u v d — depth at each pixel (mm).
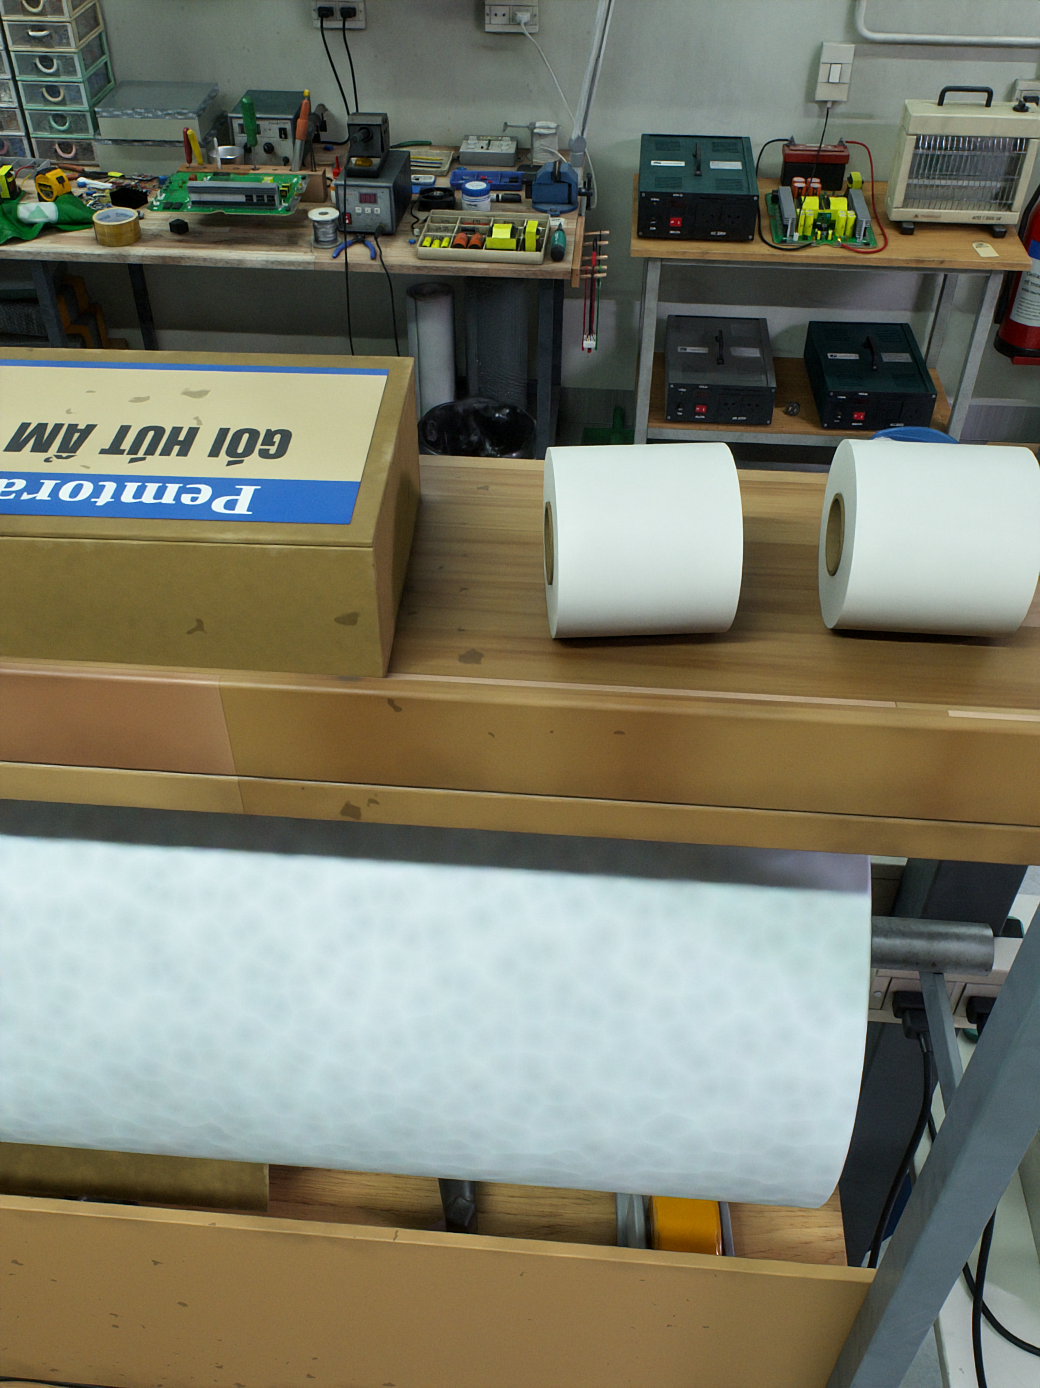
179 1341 781
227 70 3040
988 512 409
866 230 2832
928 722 361
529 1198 1056
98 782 407
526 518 509
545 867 496
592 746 377
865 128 3004
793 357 3404
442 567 484
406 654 446
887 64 2908
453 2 2899
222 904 499
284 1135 529
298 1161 553
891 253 2748
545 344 2768
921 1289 594
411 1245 666
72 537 398
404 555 474
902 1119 1075
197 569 404
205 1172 955
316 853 502
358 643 421
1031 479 413
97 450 432
